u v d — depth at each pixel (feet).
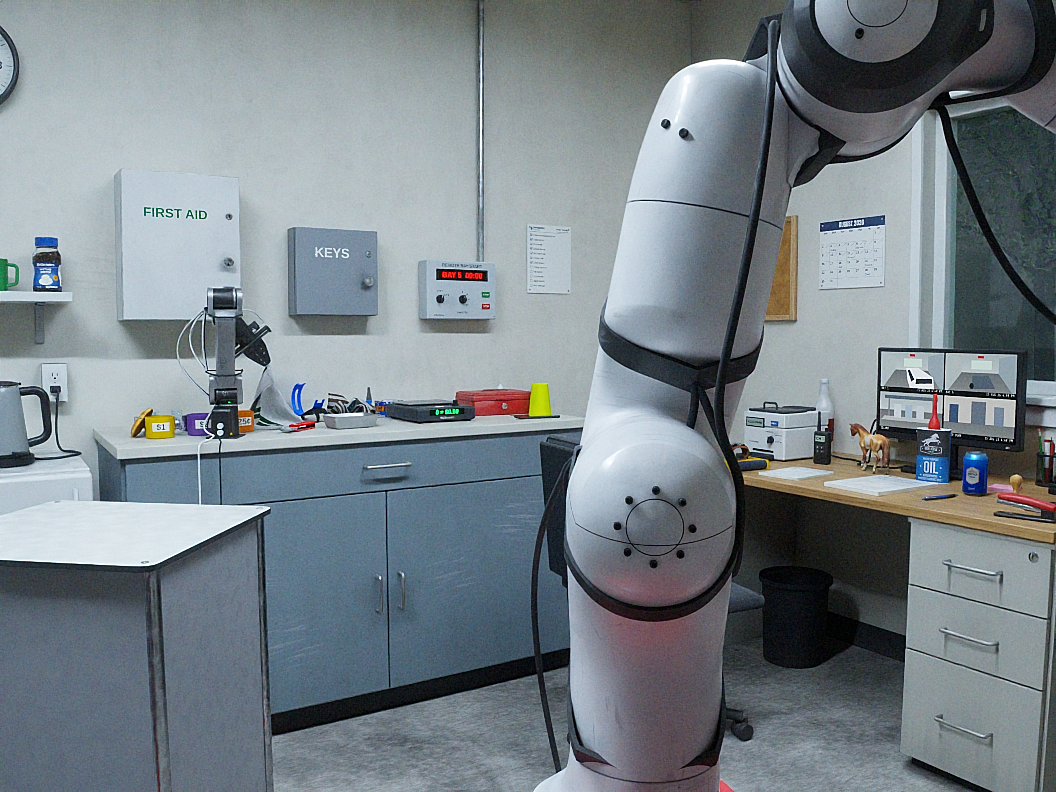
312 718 8.771
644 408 2.089
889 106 1.696
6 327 8.562
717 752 1.969
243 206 9.755
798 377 11.672
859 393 10.864
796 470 9.491
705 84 1.868
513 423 9.585
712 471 1.706
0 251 8.492
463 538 9.372
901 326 10.324
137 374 9.259
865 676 10.007
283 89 9.911
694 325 1.870
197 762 4.466
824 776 7.716
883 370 9.897
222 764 4.750
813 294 11.408
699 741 1.968
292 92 9.969
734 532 1.866
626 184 12.617
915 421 9.574
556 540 8.553
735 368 1.969
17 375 8.640
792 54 1.709
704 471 1.696
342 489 8.611
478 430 9.347
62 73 8.684
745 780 7.671
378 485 8.814
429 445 9.094
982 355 8.886
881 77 1.618
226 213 9.180
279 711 8.385
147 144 9.171
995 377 8.776
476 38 11.190
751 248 1.726
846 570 10.988
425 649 9.202
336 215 10.341
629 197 1.995
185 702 4.352
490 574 9.578
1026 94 1.788
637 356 1.980
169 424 8.165
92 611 4.063
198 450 7.734
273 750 8.220
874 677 9.972
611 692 1.945
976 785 7.375
